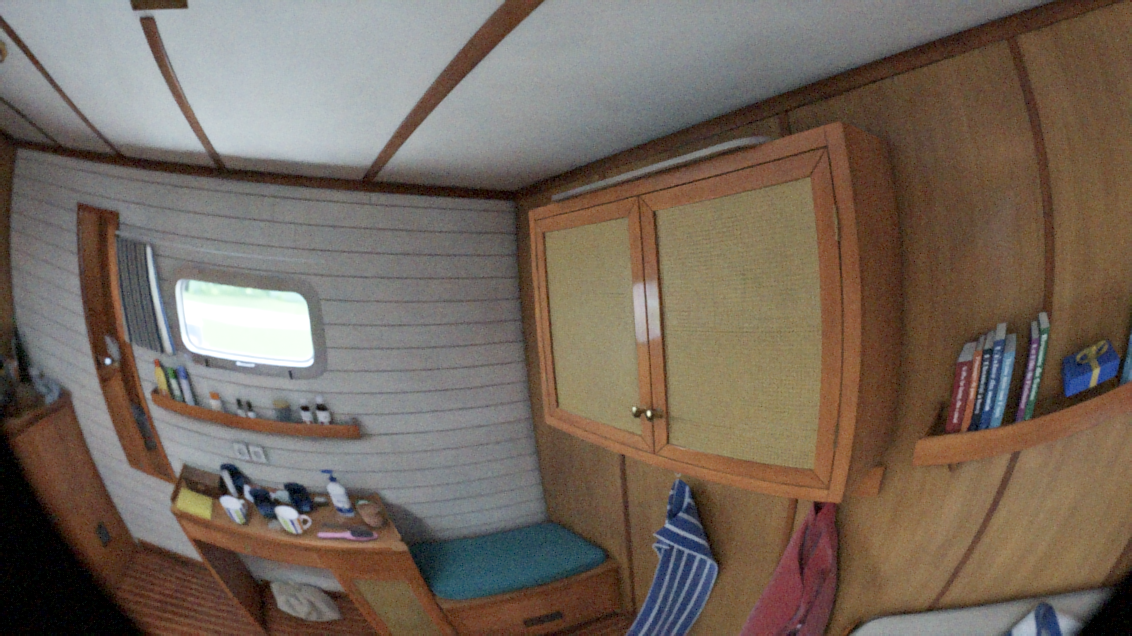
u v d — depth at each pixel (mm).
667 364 835
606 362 979
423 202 1641
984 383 409
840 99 836
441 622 705
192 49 442
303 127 899
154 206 877
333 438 1161
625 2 582
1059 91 417
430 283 1588
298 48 562
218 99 645
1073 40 365
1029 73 479
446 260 1649
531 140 1187
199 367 865
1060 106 418
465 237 1717
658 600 842
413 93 810
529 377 1717
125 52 321
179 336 827
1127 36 206
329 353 1270
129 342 573
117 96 421
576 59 745
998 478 348
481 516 1398
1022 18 472
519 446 1617
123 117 520
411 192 1613
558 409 1107
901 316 669
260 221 1213
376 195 1529
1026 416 304
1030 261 465
